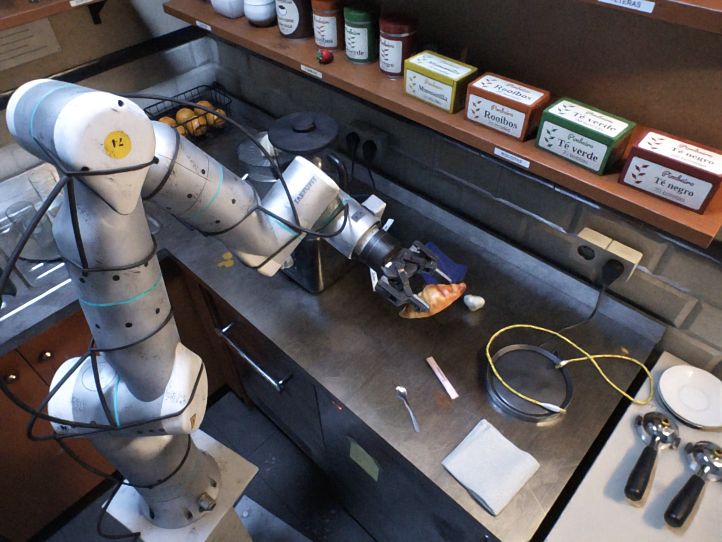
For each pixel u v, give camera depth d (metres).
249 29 1.319
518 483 0.930
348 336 1.195
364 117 1.480
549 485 0.942
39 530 1.651
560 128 0.843
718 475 0.943
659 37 0.845
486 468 0.957
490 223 1.353
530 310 1.233
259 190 1.387
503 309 1.238
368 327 1.212
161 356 0.681
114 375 0.718
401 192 1.508
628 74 0.911
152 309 0.647
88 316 0.631
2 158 1.559
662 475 0.972
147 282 0.630
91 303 0.613
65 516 1.780
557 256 1.253
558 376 1.085
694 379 1.097
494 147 0.915
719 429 1.033
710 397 1.069
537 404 1.041
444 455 0.988
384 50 1.068
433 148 1.355
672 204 0.778
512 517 0.905
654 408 1.070
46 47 1.498
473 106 0.940
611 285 1.185
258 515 1.754
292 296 1.287
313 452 1.693
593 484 0.965
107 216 0.564
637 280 1.128
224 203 0.751
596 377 1.099
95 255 0.576
